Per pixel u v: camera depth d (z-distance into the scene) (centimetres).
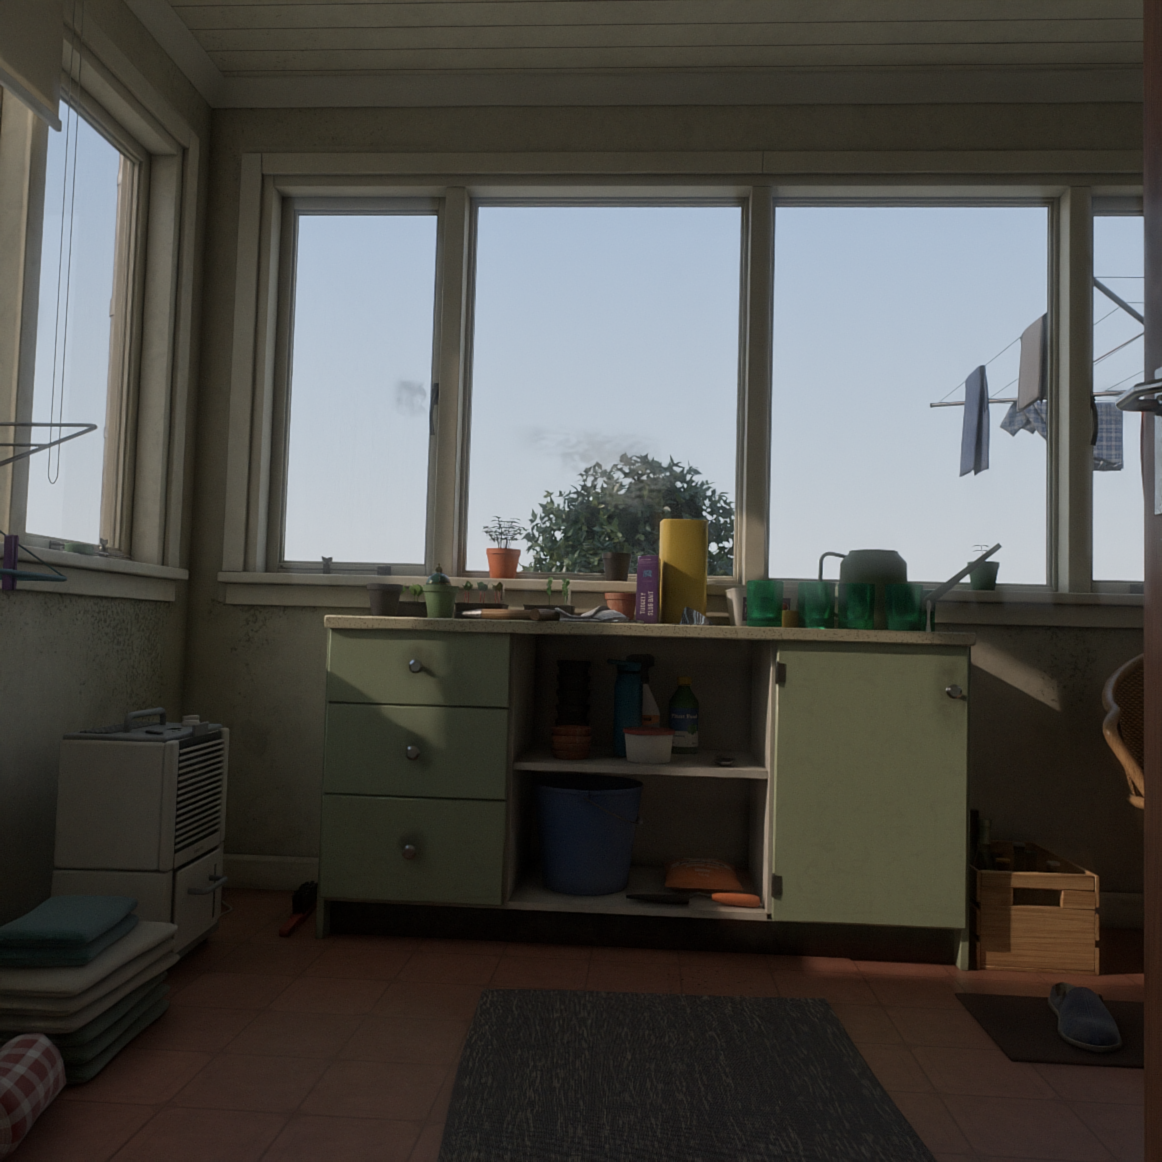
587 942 241.7
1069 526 278.3
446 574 288.7
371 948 235.0
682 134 291.0
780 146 288.9
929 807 231.6
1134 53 270.4
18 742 215.4
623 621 240.5
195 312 293.2
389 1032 186.2
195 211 287.8
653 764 243.8
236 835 288.3
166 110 269.5
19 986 161.4
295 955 228.5
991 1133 154.0
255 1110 154.6
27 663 217.8
